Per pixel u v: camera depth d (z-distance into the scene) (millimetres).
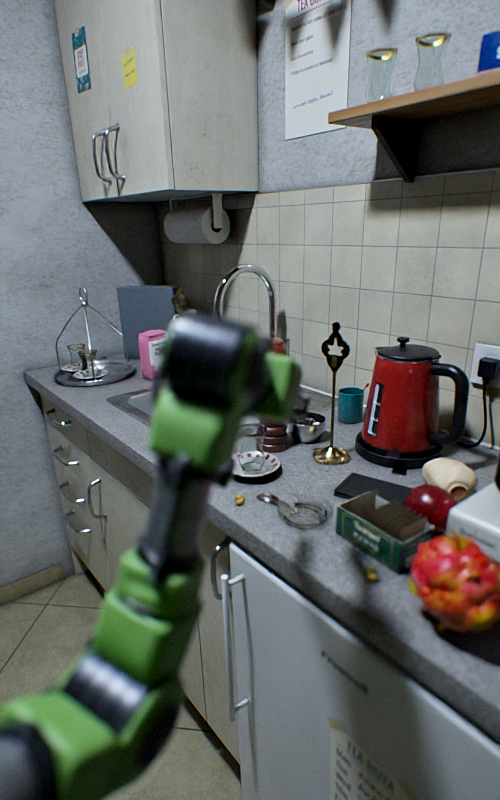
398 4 987
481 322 1010
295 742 858
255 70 1318
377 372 979
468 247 991
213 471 392
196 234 1509
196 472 383
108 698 390
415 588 599
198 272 1770
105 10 1284
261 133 1369
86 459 1550
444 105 865
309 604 722
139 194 1426
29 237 1640
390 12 1003
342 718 725
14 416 1776
